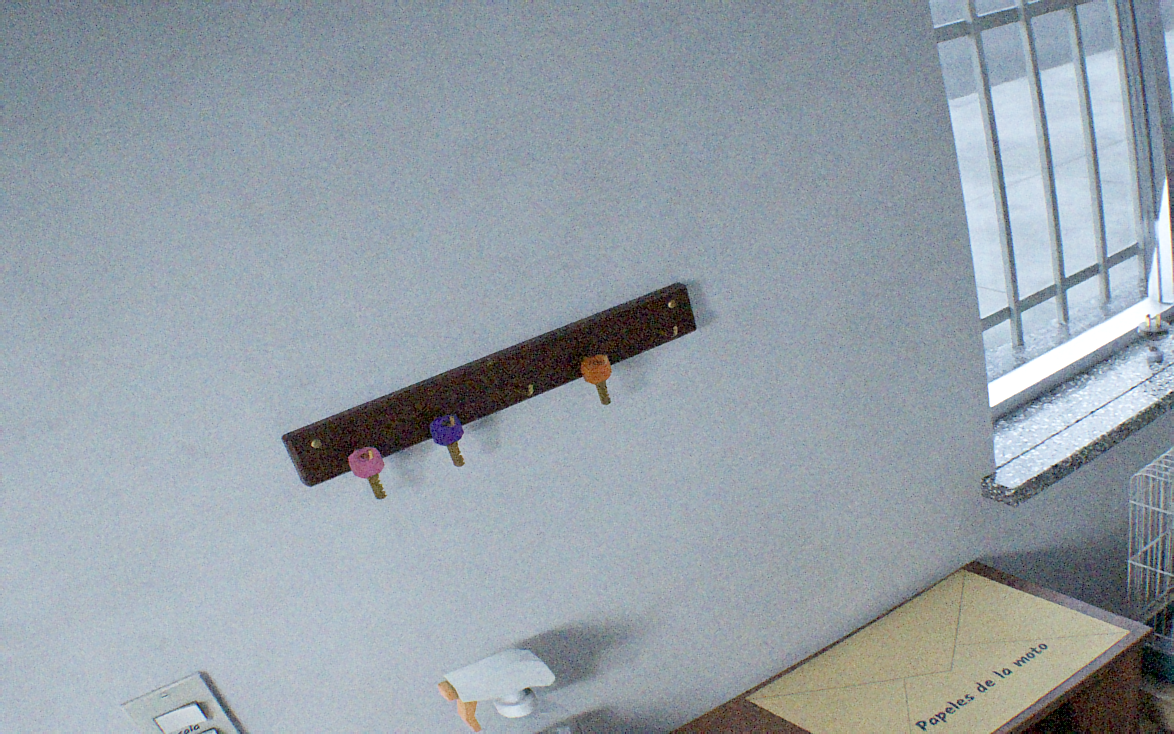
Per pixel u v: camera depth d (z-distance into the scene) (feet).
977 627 4.494
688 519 4.045
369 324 3.239
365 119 3.061
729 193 3.738
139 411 2.968
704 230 3.729
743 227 3.805
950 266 4.364
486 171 3.287
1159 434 5.519
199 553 3.161
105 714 3.132
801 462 4.246
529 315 3.492
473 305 3.387
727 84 3.616
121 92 2.716
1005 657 4.299
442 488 3.507
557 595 3.848
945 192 4.242
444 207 3.253
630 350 3.654
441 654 3.678
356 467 3.235
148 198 2.829
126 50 2.690
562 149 3.389
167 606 3.151
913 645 4.470
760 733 4.175
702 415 3.941
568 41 3.296
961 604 4.647
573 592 3.879
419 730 3.721
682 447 3.937
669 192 3.620
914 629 4.558
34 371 2.797
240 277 3.012
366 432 3.272
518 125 3.295
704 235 3.734
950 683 4.229
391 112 3.092
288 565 3.314
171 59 2.754
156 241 2.871
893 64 3.943
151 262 2.879
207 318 2.997
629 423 3.794
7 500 2.842
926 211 4.217
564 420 3.662
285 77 2.917
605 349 3.605
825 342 4.136
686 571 4.113
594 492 3.802
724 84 3.610
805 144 3.841
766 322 3.969
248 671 3.338
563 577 3.839
